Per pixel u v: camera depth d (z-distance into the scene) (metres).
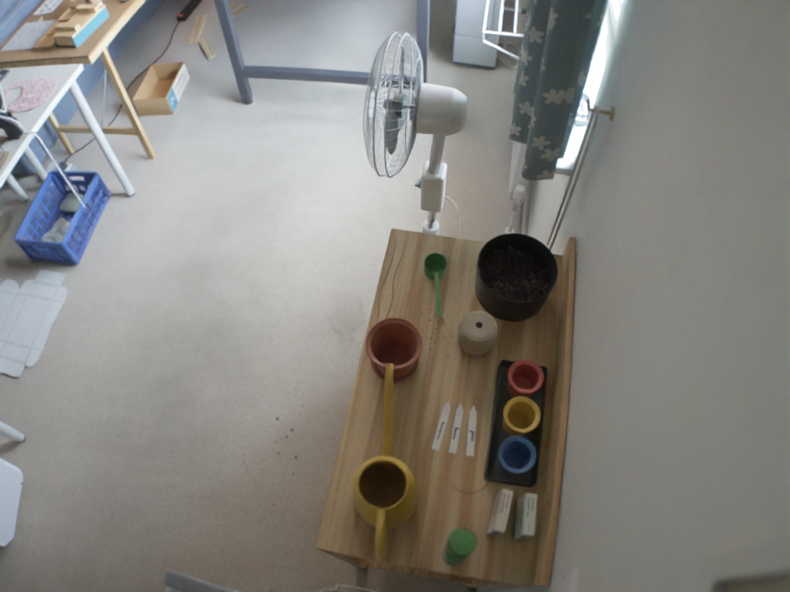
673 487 0.472
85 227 2.228
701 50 0.524
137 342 2.039
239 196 2.373
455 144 2.497
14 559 1.614
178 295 2.137
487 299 1.107
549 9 0.960
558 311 1.151
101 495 1.749
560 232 1.375
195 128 2.600
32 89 1.720
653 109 0.699
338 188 2.380
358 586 1.618
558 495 0.901
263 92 2.711
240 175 2.433
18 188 2.336
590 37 0.960
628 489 0.593
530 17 1.085
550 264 1.125
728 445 0.385
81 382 1.958
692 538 0.406
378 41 2.903
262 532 1.702
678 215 0.577
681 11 0.587
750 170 0.407
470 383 1.078
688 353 0.501
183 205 2.360
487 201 2.332
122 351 2.021
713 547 0.366
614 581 0.559
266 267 2.191
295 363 1.990
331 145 2.507
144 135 2.378
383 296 1.175
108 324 2.079
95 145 2.584
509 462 0.993
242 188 2.395
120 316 2.096
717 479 0.390
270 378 1.963
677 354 0.529
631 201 0.774
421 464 1.003
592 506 0.715
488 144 2.496
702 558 0.343
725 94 0.462
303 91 2.703
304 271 2.178
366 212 2.313
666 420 0.526
